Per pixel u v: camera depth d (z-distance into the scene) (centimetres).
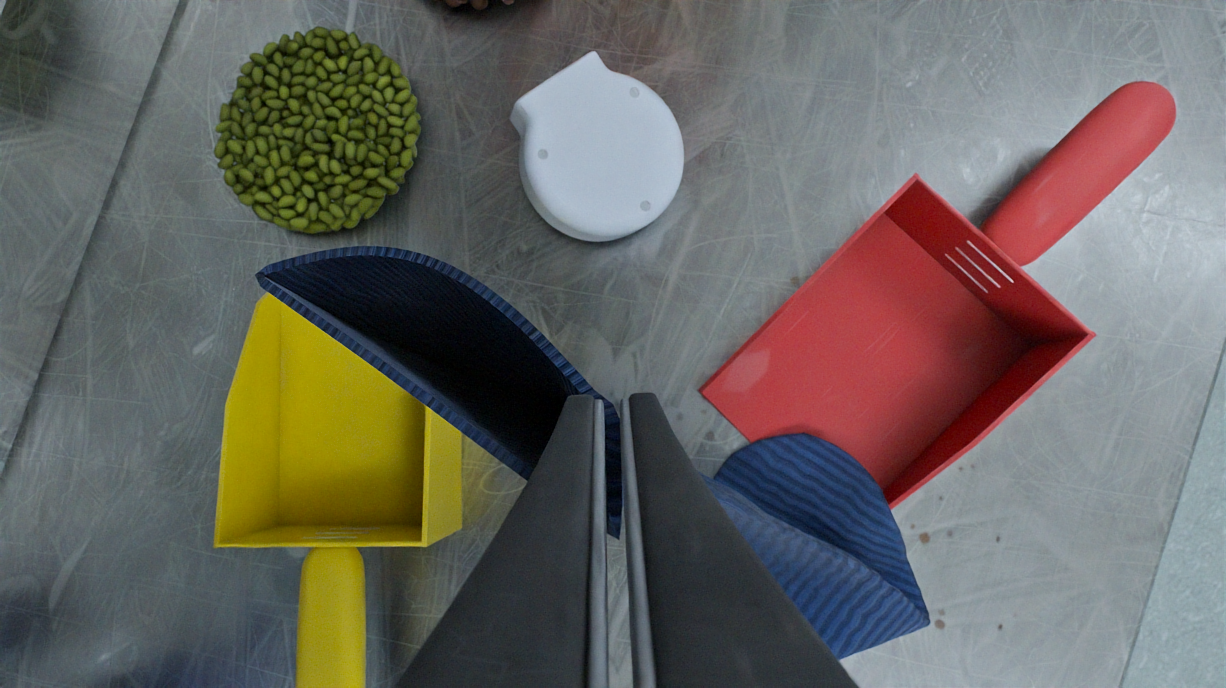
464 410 14.1
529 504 7.4
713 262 36.5
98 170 38.7
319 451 37.5
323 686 32.0
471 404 16.1
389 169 37.3
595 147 33.4
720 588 6.0
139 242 39.6
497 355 17.5
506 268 37.5
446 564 36.6
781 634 5.5
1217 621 112.9
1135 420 34.0
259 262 38.8
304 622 32.4
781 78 36.9
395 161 37.0
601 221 33.5
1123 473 33.9
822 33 36.8
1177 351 34.1
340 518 37.1
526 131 33.1
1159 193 34.7
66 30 34.6
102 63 36.9
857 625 31.6
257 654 37.2
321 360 37.8
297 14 39.7
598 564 6.5
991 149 35.6
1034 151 35.4
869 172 36.1
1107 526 33.8
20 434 39.4
